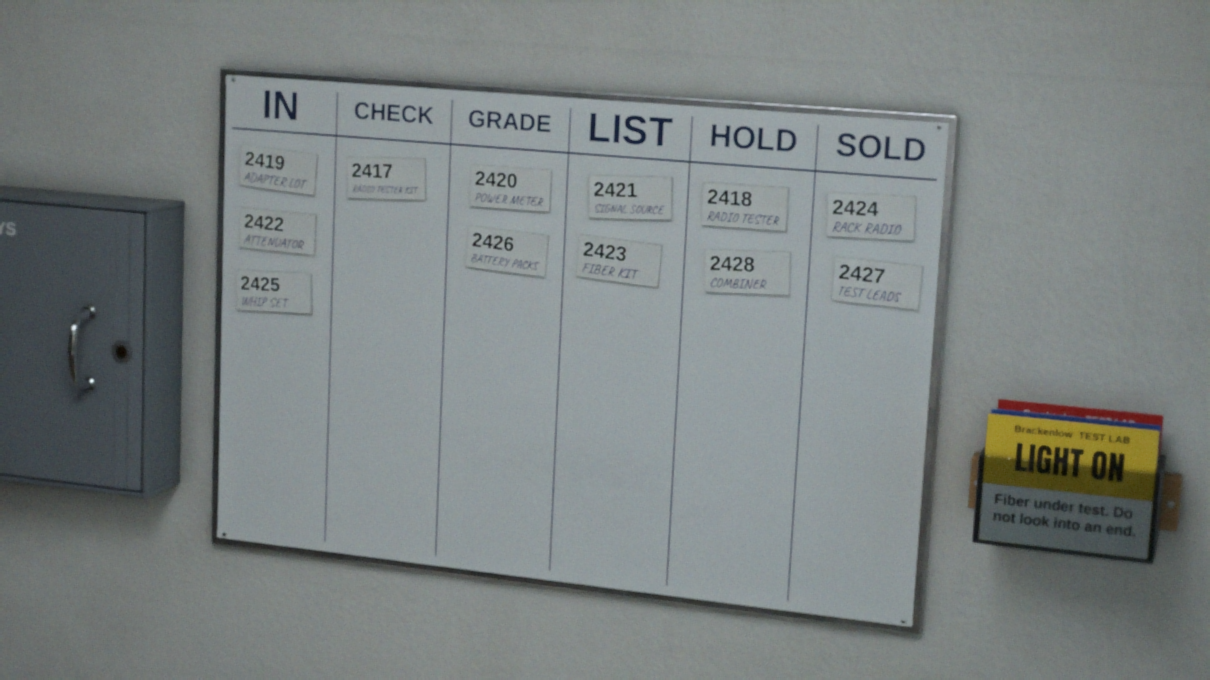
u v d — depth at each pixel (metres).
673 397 2.616
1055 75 2.450
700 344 2.597
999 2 2.456
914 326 2.522
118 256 2.711
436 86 2.643
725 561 2.627
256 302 2.745
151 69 2.761
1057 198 2.469
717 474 2.614
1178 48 2.409
